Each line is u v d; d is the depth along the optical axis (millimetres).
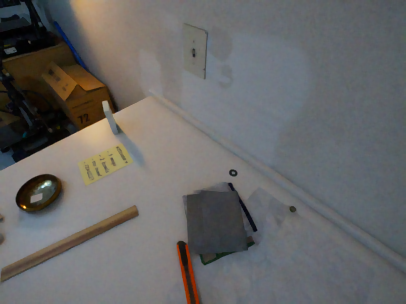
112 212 482
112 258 412
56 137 1263
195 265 404
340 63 302
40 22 1286
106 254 417
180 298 366
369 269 398
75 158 598
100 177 550
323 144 396
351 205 422
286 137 454
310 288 377
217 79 515
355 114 324
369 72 282
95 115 1260
